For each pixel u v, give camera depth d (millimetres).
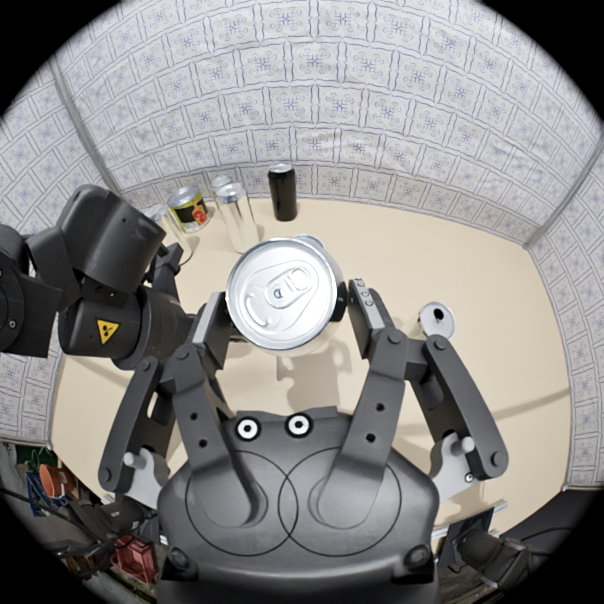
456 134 296
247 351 377
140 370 67
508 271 450
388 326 84
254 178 523
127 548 389
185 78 233
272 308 101
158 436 61
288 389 344
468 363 342
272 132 393
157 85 228
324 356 369
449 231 518
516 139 218
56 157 208
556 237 334
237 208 363
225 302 107
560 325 336
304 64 231
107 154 366
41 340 52
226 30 141
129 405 55
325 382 348
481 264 460
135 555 390
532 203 344
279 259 101
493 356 341
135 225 88
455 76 167
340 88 277
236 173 507
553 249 359
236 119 357
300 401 334
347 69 232
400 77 221
